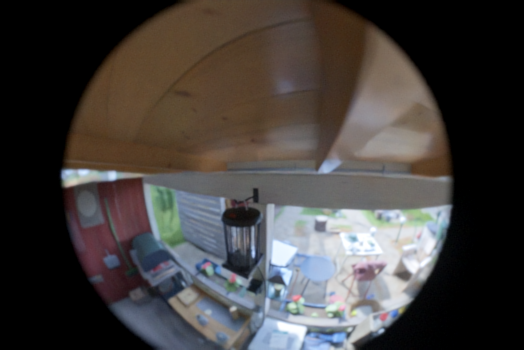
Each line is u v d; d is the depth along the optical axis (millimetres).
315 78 126
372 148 345
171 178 809
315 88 148
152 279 692
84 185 414
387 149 306
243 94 182
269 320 476
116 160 279
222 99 195
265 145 493
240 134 380
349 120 71
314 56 87
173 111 211
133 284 783
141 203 1288
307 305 650
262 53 95
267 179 453
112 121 151
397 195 236
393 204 246
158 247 1024
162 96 153
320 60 91
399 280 630
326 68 84
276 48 86
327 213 4541
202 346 381
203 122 285
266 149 553
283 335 335
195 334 545
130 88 92
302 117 249
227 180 541
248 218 321
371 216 3627
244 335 618
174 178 783
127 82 76
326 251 2343
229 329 485
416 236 1263
